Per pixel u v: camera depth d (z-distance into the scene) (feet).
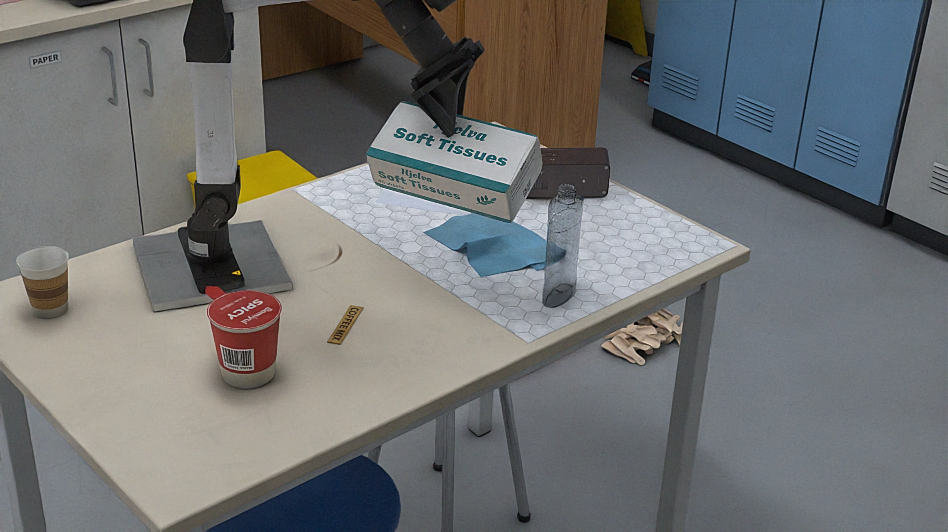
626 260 6.995
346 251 6.979
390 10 6.078
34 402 5.817
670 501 8.002
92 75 9.999
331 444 5.557
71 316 6.344
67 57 9.804
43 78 9.746
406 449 9.301
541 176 7.494
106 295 6.518
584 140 12.521
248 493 5.316
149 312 6.397
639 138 14.016
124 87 10.222
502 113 11.705
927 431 9.704
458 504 8.812
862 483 9.157
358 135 13.836
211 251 6.624
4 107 9.636
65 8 9.755
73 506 8.671
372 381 5.962
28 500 6.994
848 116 12.164
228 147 6.366
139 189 10.696
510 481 9.037
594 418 9.693
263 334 5.728
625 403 9.869
